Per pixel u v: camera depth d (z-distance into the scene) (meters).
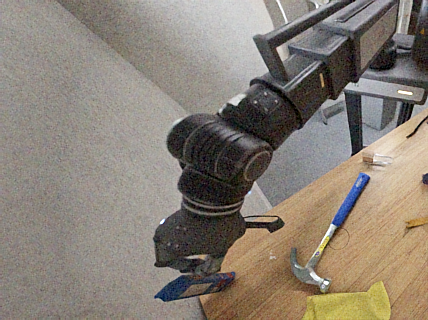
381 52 0.488
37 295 0.189
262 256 0.368
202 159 0.157
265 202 1.275
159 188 0.460
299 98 0.230
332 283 0.352
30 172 0.257
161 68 1.002
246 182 0.192
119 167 0.398
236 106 0.180
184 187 0.173
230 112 0.179
